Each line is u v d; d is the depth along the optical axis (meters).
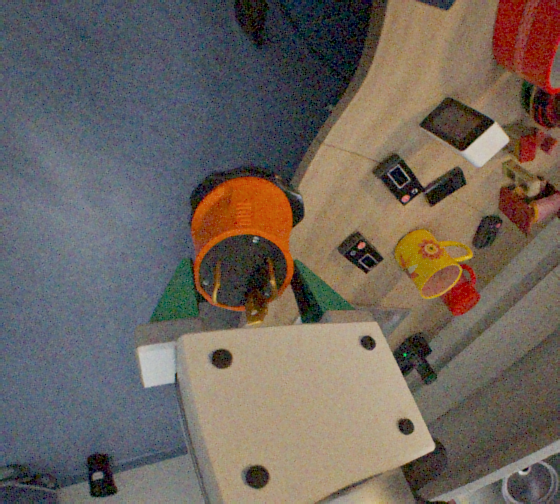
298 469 0.080
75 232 0.611
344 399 0.098
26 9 0.424
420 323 0.880
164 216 0.776
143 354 0.082
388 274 0.589
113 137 0.514
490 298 0.860
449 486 0.845
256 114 0.620
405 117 0.273
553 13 0.178
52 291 0.694
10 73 0.448
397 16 0.178
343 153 0.301
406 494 0.097
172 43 0.464
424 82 0.226
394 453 0.100
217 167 0.738
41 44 0.439
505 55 0.214
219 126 0.597
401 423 0.105
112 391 1.331
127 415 1.602
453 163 0.383
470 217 0.532
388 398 0.109
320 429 0.089
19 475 1.254
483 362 0.894
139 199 0.647
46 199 0.547
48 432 1.173
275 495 0.073
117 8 0.435
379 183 0.373
